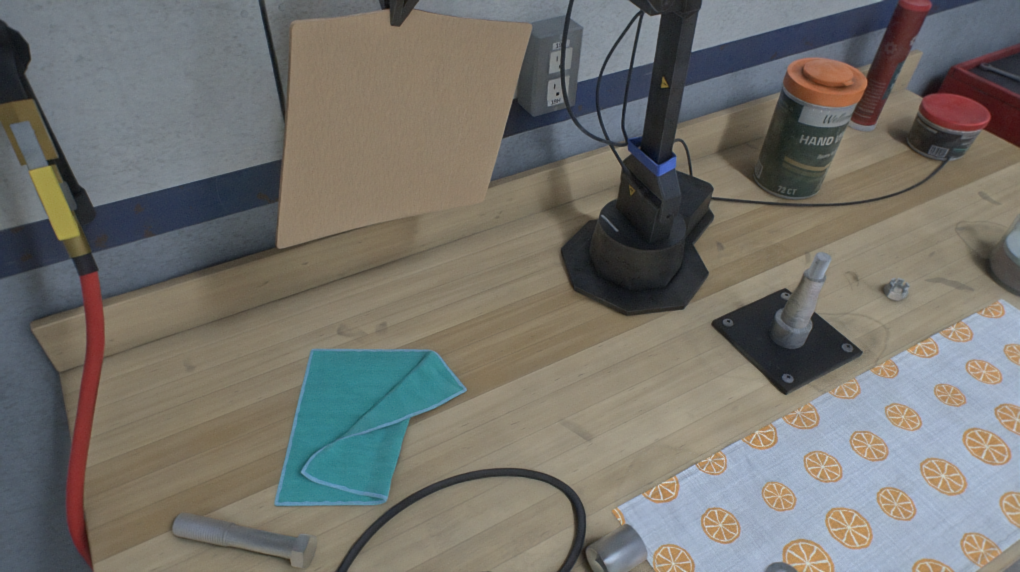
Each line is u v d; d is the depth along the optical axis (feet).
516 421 2.806
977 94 4.840
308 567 2.363
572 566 2.371
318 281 3.280
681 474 2.655
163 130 2.577
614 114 3.710
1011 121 4.714
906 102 4.738
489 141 2.627
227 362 2.968
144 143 2.573
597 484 2.620
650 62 3.605
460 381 2.939
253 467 2.621
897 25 4.027
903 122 4.553
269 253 3.068
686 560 2.417
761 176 3.956
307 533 2.446
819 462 2.715
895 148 4.332
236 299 3.107
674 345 3.124
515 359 3.034
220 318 3.129
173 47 2.419
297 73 1.893
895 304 3.359
